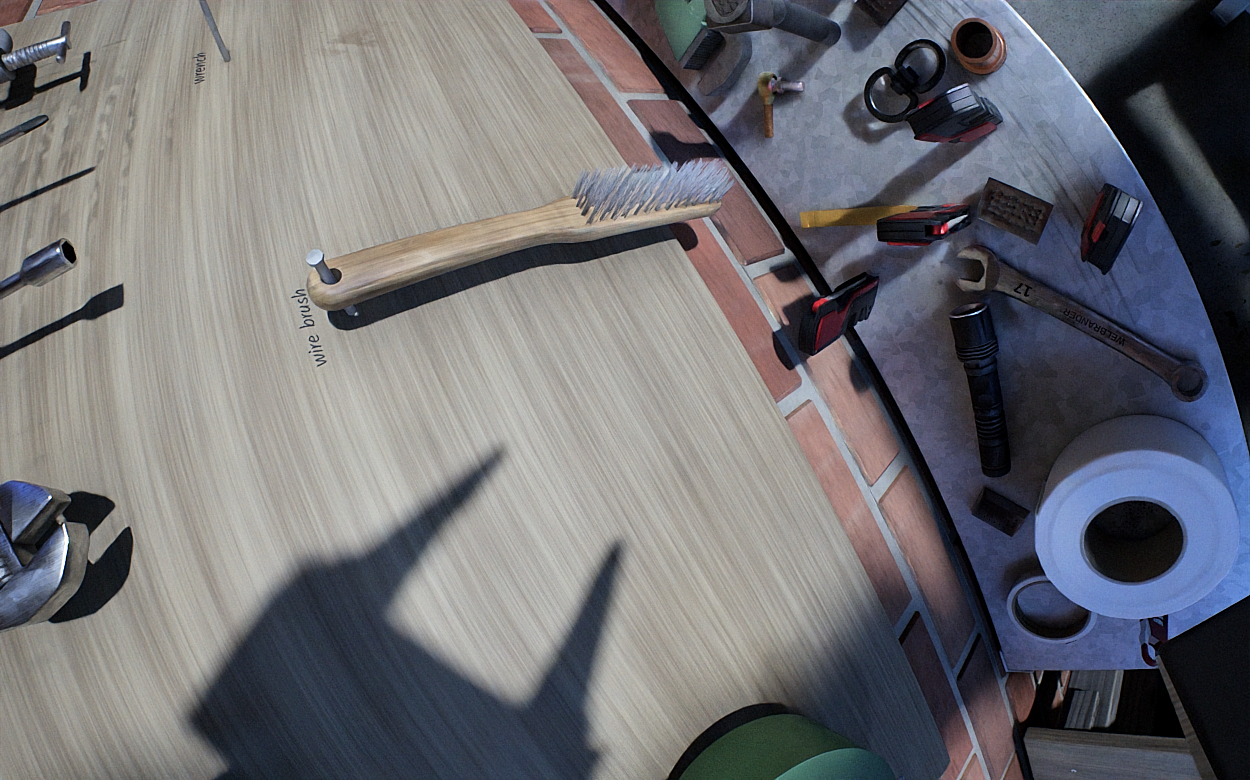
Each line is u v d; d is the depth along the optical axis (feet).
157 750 0.279
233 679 0.381
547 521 0.667
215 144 0.611
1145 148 1.608
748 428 0.901
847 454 1.158
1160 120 1.450
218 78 0.649
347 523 0.540
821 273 1.304
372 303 0.668
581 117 1.052
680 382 0.870
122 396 0.425
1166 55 1.241
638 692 0.615
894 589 1.049
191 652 0.365
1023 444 0.941
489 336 0.739
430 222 0.766
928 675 0.991
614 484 0.737
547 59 1.100
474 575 0.591
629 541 0.710
